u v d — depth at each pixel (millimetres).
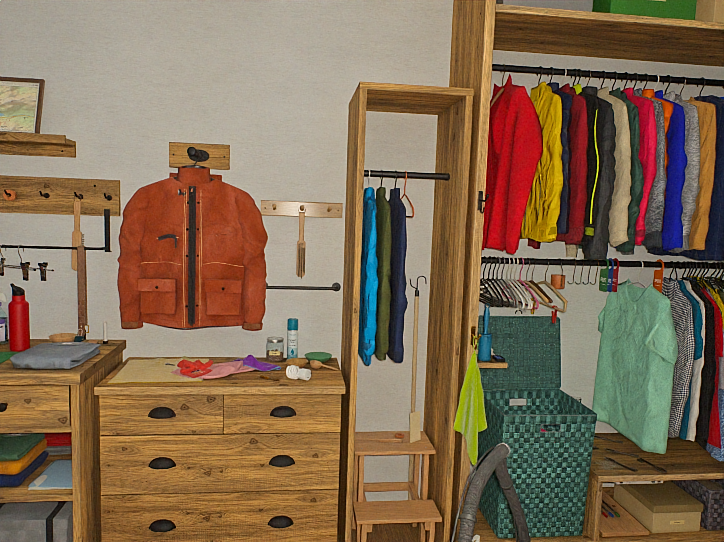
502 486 1614
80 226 2498
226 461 2228
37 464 2287
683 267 2600
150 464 2190
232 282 2376
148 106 2479
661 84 2753
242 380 2274
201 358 2591
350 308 2307
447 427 2359
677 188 2313
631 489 2665
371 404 2747
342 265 2658
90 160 2474
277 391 2211
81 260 2398
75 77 2431
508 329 2730
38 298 2508
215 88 2505
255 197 2576
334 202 2622
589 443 2422
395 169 2640
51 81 2421
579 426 2402
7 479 2116
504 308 2777
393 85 2155
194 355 2618
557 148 2224
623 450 2689
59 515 2166
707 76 2778
